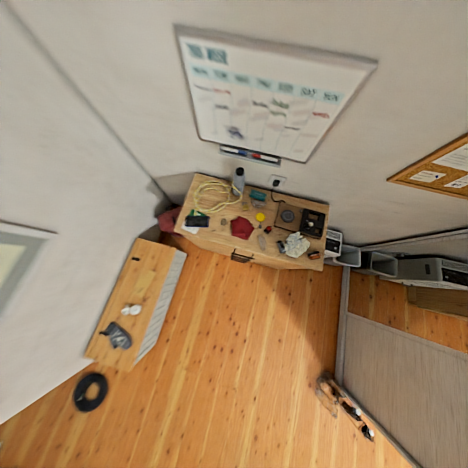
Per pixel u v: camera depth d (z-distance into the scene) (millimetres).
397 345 1037
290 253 873
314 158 688
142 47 470
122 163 1003
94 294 1061
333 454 1294
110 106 714
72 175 745
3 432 1314
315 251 893
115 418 1345
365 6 309
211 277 1663
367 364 1194
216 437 1317
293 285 1648
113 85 612
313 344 1505
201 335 1517
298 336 1522
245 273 1677
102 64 547
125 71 549
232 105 551
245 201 973
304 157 683
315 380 1428
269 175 880
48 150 637
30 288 701
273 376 1434
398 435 915
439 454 753
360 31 339
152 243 1301
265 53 403
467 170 551
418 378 895
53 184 683
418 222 927
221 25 384
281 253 878
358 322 1362
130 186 1121
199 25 394
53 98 611
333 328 1543
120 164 990
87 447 1293
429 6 292
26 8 454
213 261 1708
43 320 789
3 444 1294
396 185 709
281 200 969
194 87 528
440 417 780
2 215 562
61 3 424
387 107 451
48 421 1336
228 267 1692
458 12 290
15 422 1332
